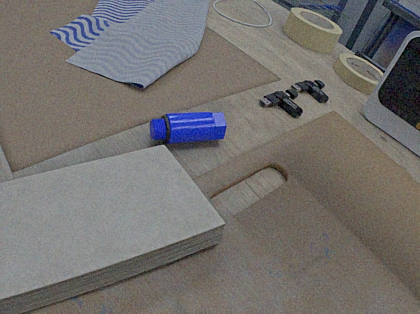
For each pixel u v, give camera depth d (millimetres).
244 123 379
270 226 272
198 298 211
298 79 504
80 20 436
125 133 314
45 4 473
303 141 372
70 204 214
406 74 416
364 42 2086
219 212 279
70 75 354
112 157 266
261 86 453
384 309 239
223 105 394
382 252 284
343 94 516
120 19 488
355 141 407
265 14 701
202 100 389
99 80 362
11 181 221
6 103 295
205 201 240
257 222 272
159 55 412
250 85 446
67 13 464
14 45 368
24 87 318
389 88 437
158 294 205
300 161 345
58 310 176
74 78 353
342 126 423
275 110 419
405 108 434
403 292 256
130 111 339
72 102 324
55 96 323
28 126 283
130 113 337
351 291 245
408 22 1757
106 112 328
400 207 339
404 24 1779
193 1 625
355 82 546
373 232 300
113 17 487
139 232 206
